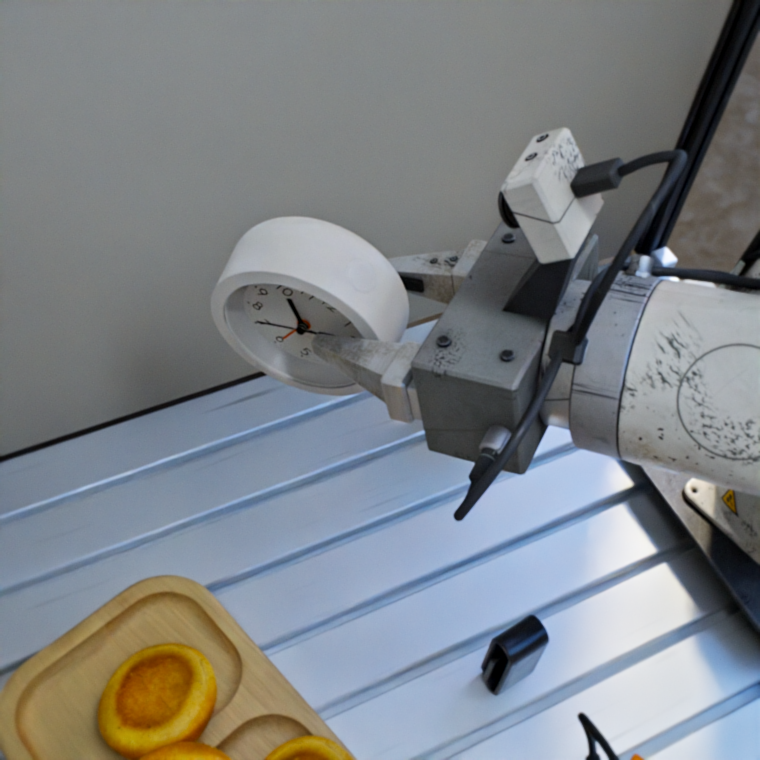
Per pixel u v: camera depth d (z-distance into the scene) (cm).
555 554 72.1
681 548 74.7
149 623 65.4
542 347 38.8
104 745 60.4
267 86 58.5
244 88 57.8
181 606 66.1
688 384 35.6
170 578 66.2
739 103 263.0
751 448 35.0
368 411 78.6
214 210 64.1
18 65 50.2
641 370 36.4
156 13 51.5
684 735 65.8
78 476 72.7
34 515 71.8
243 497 72.8
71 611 66.3
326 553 70.6
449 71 64.3
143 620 65.5
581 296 39.2
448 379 38.3
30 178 55.7
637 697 65.9
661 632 69.0
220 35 54.3
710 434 35.6
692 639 68.9
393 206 72.0
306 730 61.1
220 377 78.2
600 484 76.2
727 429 35.2
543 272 37.1
